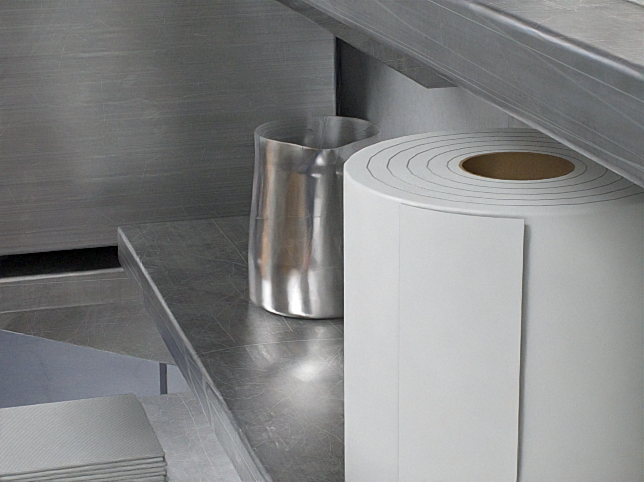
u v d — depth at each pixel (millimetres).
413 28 657
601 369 853
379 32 700
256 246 1268
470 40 597
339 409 1090
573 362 847
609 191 860
